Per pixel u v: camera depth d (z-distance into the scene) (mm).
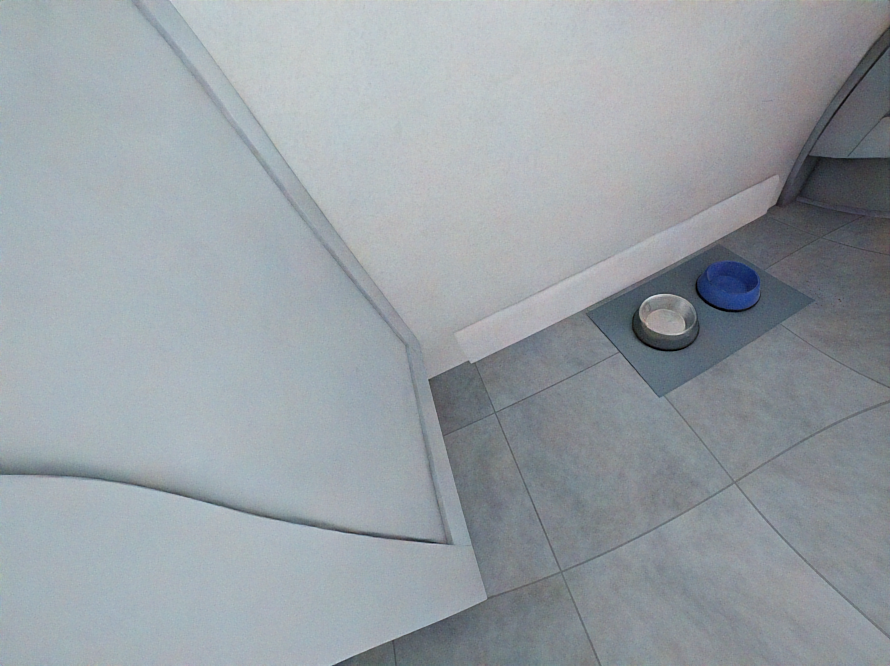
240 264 207
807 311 496
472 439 622
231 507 118
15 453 69
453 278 584
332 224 447
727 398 472
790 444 383
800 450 372
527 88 387
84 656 63
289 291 261
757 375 471
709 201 628
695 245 700
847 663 265
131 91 157
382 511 234
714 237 701
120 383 96
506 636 369
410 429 389
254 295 209
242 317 187
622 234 626
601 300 736
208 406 133
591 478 487
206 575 88
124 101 149
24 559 61
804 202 669
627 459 483
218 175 218
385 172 419
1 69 108
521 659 343
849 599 283
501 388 680
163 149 165
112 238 115
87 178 114
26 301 82
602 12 334
